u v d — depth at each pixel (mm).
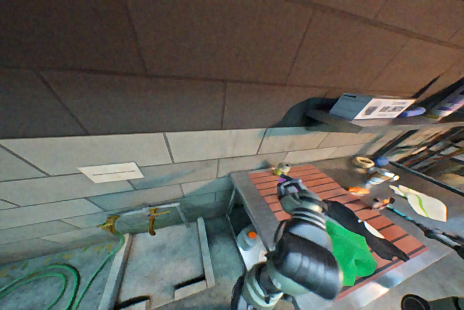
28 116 313
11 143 346
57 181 474
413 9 358
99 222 767
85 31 242
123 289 779
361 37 377
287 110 507
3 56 239
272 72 385
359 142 872
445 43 467
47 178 454
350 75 463
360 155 1013
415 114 534
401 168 961
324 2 299
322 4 301
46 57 253
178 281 825
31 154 380
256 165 749
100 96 321
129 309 676
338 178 751
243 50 327
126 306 725
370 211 570
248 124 508
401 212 578
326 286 171
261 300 299
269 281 262
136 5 235
